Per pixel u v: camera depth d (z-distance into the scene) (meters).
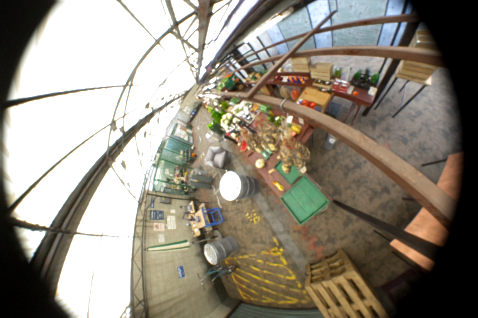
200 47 0.410
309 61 0.812
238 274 1.168
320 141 1.381
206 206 3.383
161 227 1.917
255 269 1.060
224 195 1.816
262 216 1.766
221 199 2.936
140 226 1.393
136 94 0.747
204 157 4.929
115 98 0.387
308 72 0.985
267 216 1.686
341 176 0.876
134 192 1.706
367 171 0.494
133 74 0.372
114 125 0.527
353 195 0.596
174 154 6.240
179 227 2.410
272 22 0.499
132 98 0.712
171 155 6.153
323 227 0.770
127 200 1.236
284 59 0.209
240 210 2.260
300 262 0.659
